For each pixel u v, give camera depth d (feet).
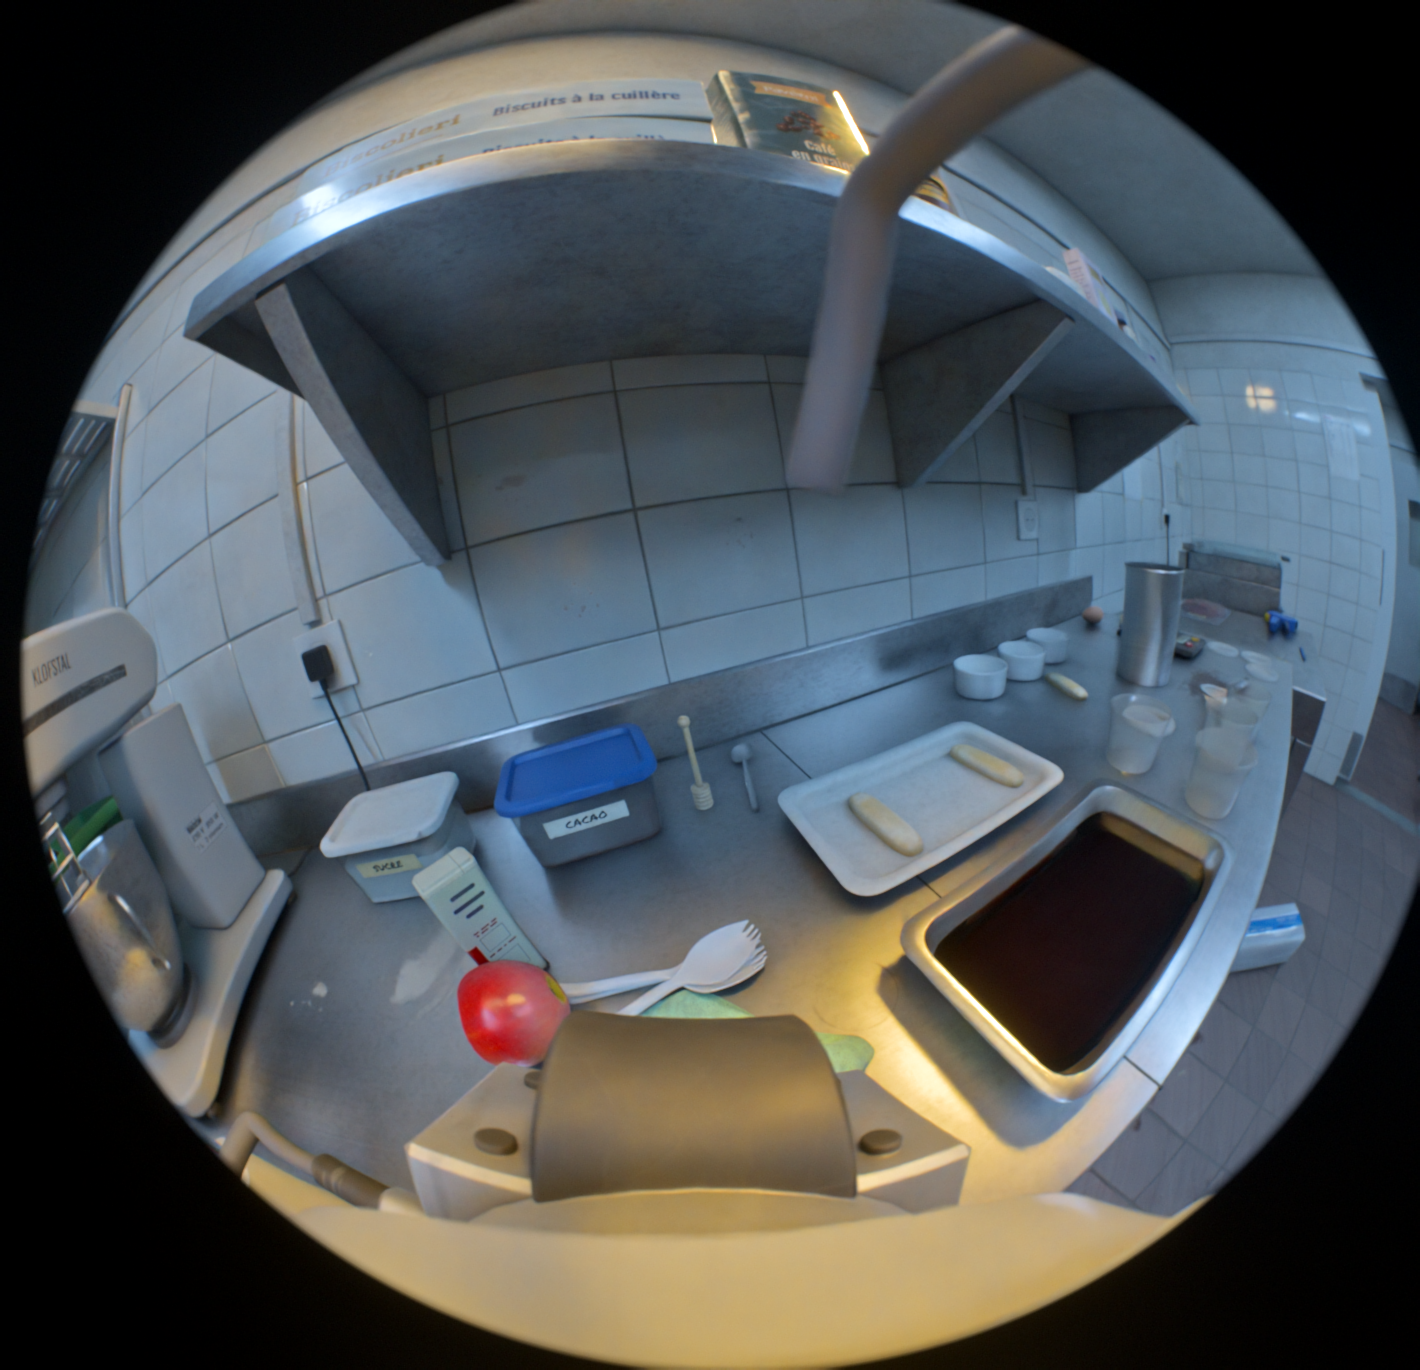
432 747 1.458
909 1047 0.555
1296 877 1.423
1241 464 2.838
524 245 0.530
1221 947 0.384
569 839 1.196
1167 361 3.130
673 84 0.264
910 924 0.717
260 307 0.197
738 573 1.755
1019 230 1.702
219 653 0.941
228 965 0.423
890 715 1.867
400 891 1.026
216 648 0.931
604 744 1.437
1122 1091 0.263
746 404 1.558
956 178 1.401
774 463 1.674
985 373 1.195
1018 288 0.790
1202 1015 0.283
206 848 0.599
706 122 0.359
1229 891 0.489
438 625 1.374
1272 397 1.669
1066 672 1.912
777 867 1.122
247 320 0.228
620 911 1.024
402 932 0.898
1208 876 0.528
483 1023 0.497
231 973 0.406
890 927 0.853
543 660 1.566
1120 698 1.529
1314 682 1.056
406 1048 0.530
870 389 1.728
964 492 2.082
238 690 1.023
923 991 0.668
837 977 0.755
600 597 1.582
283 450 0.867
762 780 1.557
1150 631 1.468
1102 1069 0.283
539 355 1.111
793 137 0.471
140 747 0.379
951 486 2.038
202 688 0.909
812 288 0.956
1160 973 0.381
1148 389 1.337
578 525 1.477
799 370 1.584
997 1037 0.432
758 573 1.786
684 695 1.766
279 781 1.184
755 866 1.139
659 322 1.089
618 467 1.467
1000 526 2.254
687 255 0.728
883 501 1.909
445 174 0.214
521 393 1.247
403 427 0.892
